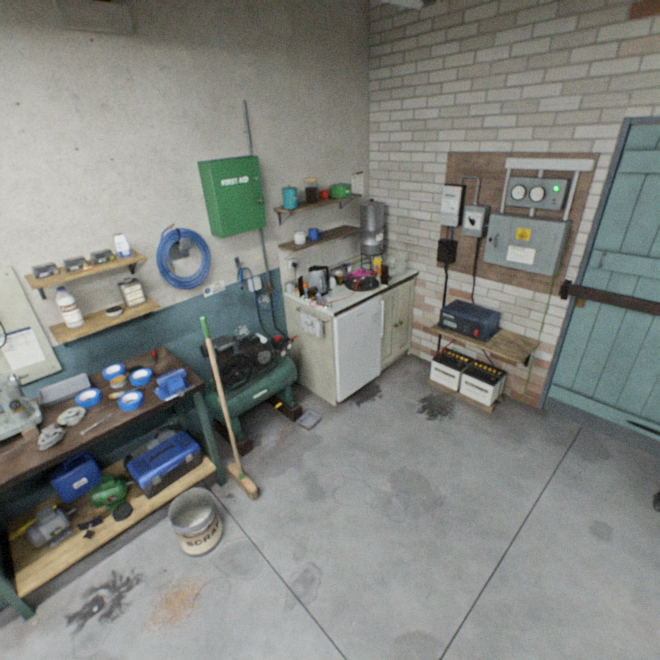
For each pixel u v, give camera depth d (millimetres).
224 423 2799
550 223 2287
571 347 2621
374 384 3382
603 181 2136
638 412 2459
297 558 2057
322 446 2771
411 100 2791
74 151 1845
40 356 2012
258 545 2135
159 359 2325
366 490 2415
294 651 1688
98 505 2141
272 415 3103
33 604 1927
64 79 1733
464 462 2559
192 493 2185
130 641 1760
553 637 1675
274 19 2312
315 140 2824
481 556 2003
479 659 1623
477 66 2387
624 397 2488
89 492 2147
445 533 2128
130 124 1971
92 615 1866
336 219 3247
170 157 2161
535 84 2201
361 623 1768
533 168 2312
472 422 2887
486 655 1634
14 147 1691
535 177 2328
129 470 2243
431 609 1800
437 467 2538
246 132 2414
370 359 3244
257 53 2308
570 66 2055
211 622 1808
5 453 1690
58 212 1880
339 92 2830
